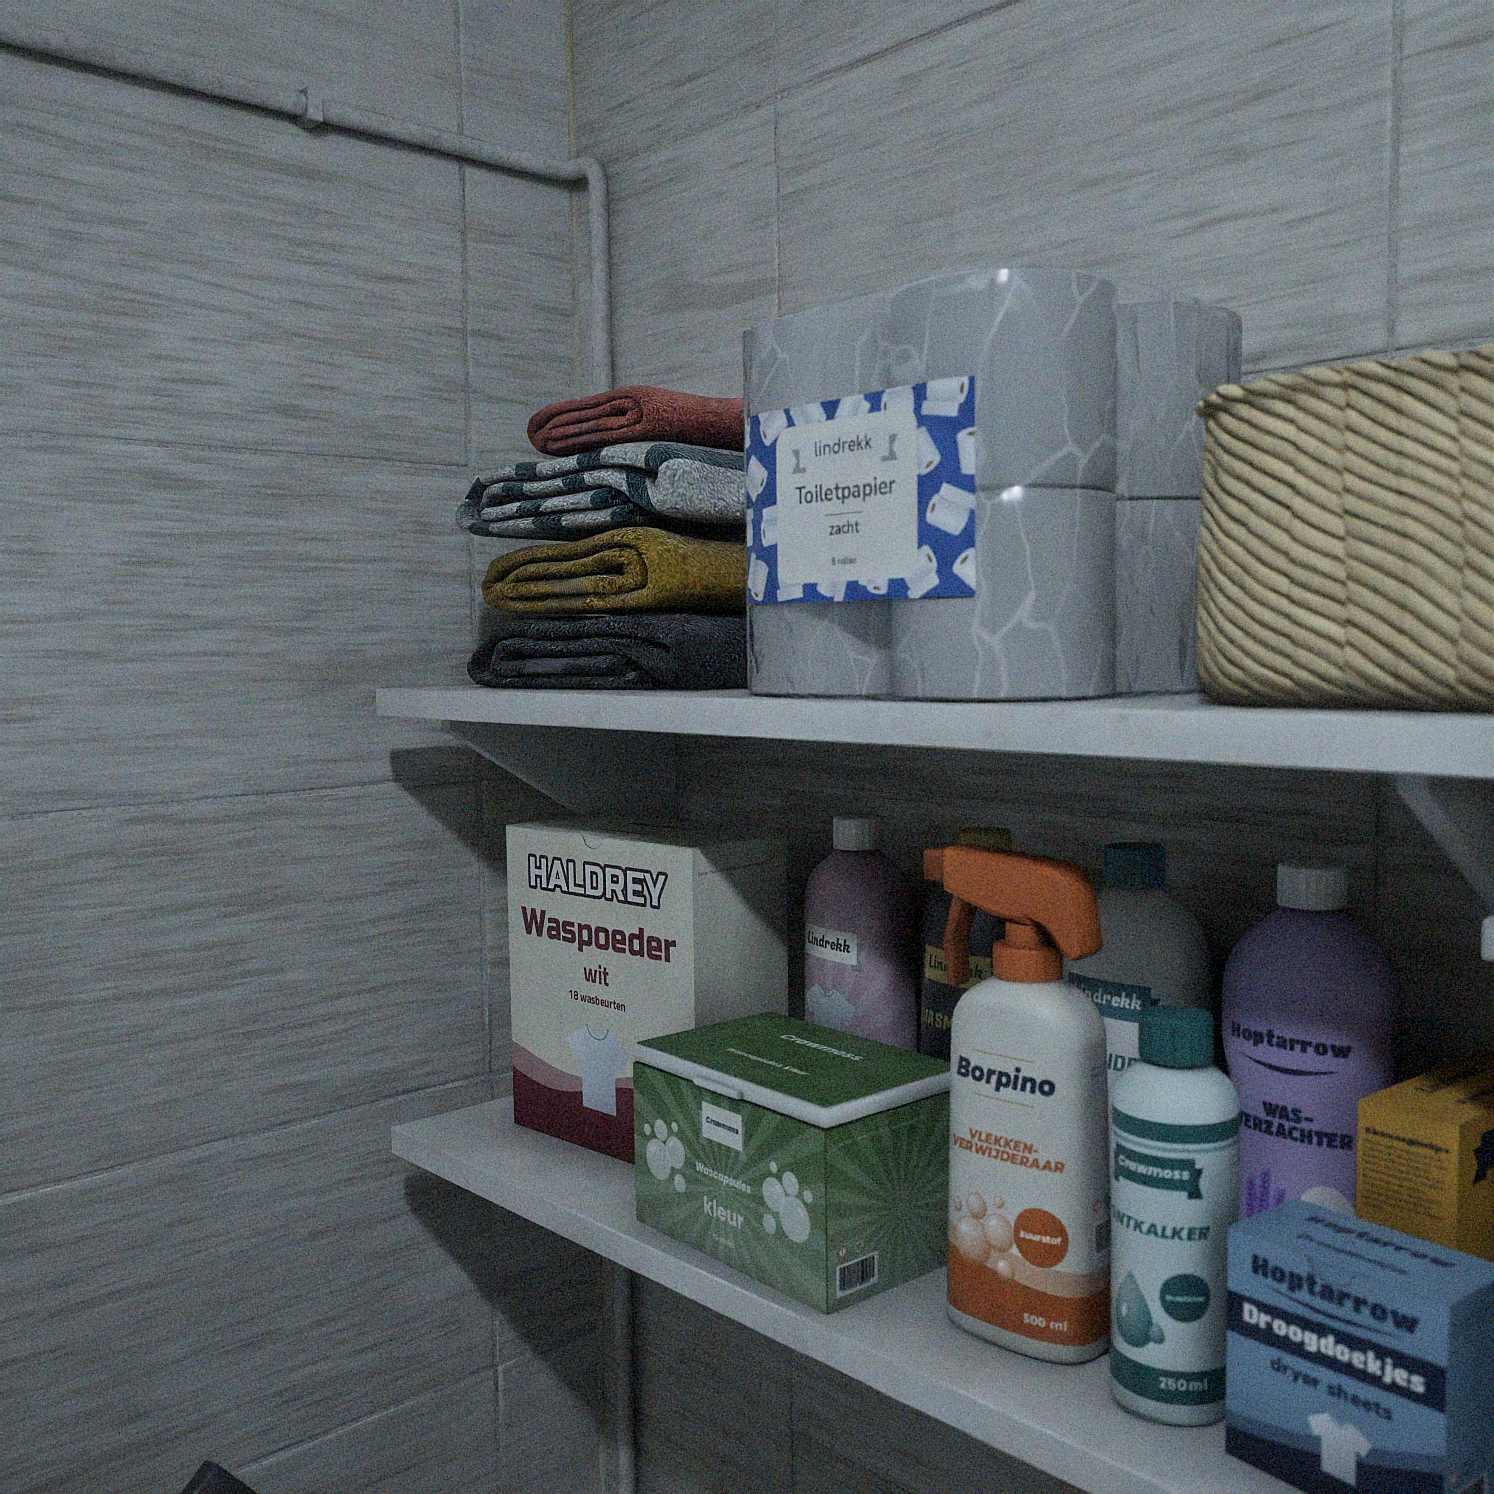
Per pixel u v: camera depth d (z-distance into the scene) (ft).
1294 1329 1.954
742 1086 2.622
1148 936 2.530
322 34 3.525
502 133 3.881
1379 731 1.697
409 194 3.703
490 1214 4.029
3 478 3.089
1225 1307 2.119
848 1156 2.500
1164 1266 2.104
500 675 3.293
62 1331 3.256
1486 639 1.689
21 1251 3.188
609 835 3.240
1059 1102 2.274
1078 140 2.861
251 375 3.446
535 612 3.273
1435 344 2.400
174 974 3.389
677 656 2.909
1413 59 2.391
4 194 3.064
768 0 3.451
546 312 4.003
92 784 3.243
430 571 3.797
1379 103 2.436
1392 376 1.747
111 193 3.210
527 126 3.933
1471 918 2.412
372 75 3.619
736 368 3.613
